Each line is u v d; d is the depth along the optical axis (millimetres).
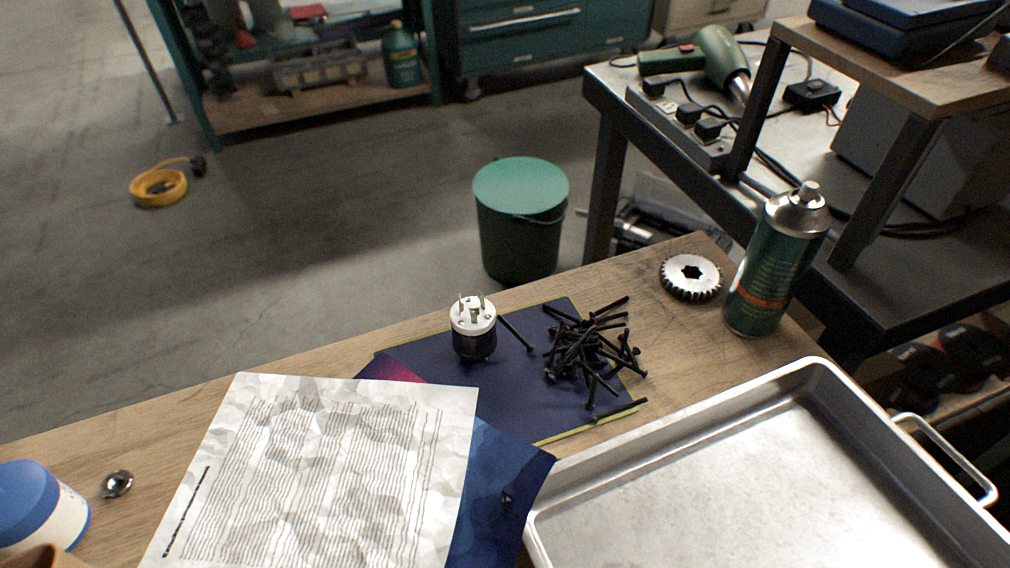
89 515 519
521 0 2552
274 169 2478
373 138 2644
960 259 739
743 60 1018
